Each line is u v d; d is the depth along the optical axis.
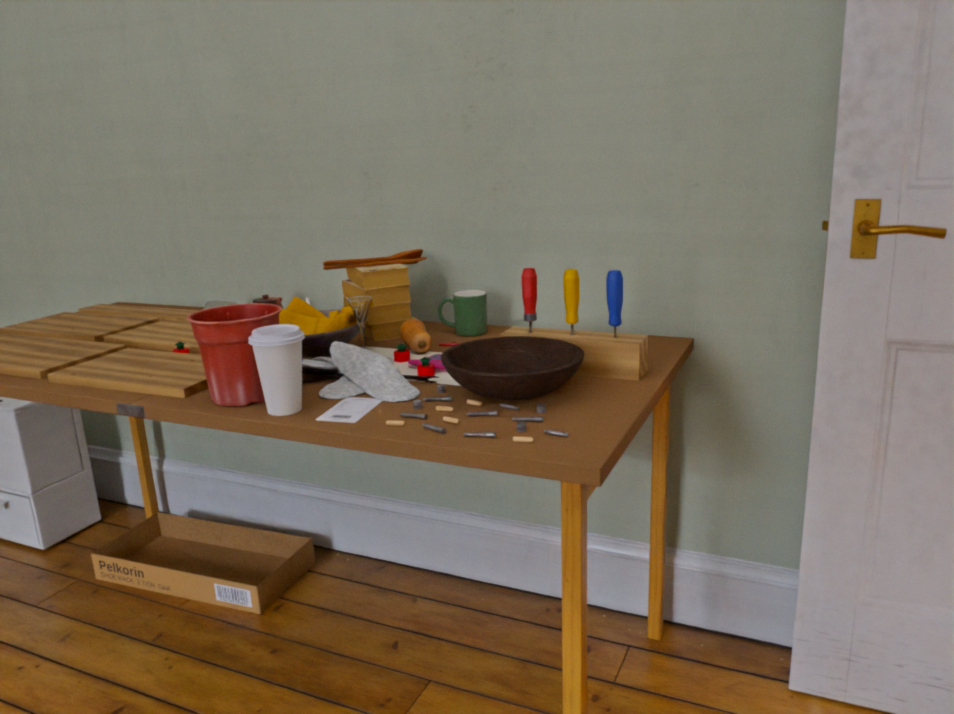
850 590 1.543
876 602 1.536
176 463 2.552
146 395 1.455
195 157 2.188
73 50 2.276
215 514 2.522
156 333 1.886
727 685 1.690
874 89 1.298
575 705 1.217
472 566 2.130
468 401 1.322
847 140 1.335
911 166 1.313
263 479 2.399
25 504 2.361
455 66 1.789
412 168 1.907
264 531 2.303
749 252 1.624
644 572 1.908
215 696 1.727
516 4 1.692
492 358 1.457
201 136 2.159
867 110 1.310
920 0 1.238
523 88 1.735
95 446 2.727
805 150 1.528
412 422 1.250
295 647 1.887
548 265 1.823
